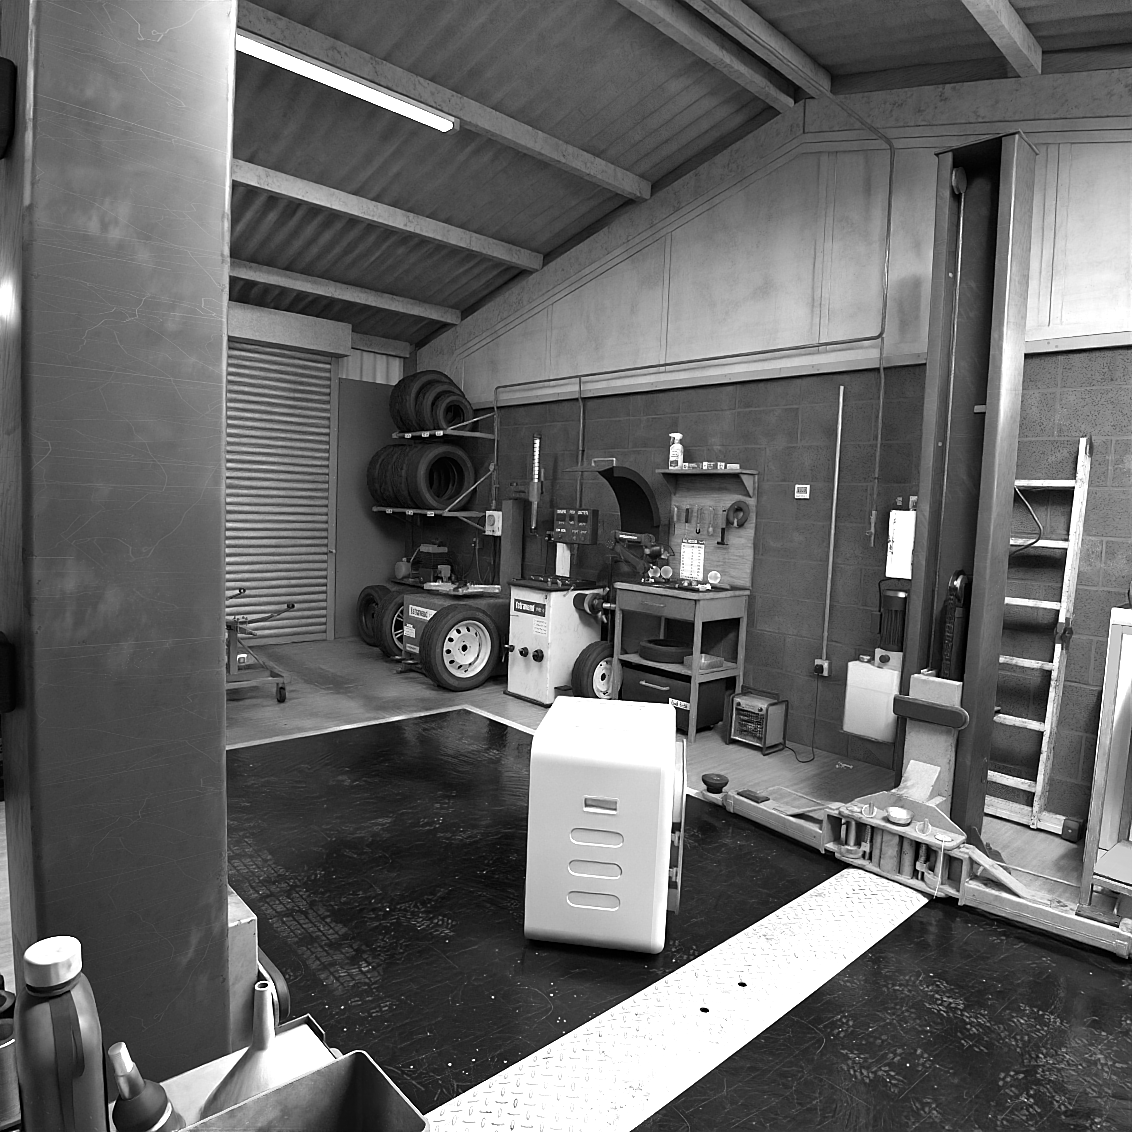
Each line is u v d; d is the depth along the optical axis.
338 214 5.402
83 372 0.869
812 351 4.486
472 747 4.331
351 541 7.490
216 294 0.959
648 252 5.409
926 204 3.975
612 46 4.061
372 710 4.990
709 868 2.971
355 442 7.424
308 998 2.085
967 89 3.770
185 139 0.916
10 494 0.921
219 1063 0.667
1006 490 2.954
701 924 2.560
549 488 6.247
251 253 5.760
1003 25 3.189
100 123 0.853
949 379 3.190
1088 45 3.409
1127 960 2.380
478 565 6.996
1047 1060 1.919
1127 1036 2.011
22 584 0.857
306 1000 2.076
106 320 0.879
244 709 4.872
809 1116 1.729
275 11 3.598
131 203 0.884
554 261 6.102
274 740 4.290
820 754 4.441
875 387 4.219
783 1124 1.703
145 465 0.923
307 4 3.543
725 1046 1.951
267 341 6.468
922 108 3.941
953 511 3.196
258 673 5.085
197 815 1.001
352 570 7.525
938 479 3.211
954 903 2.742
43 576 0.860
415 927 2.472
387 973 2.219
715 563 5.026
